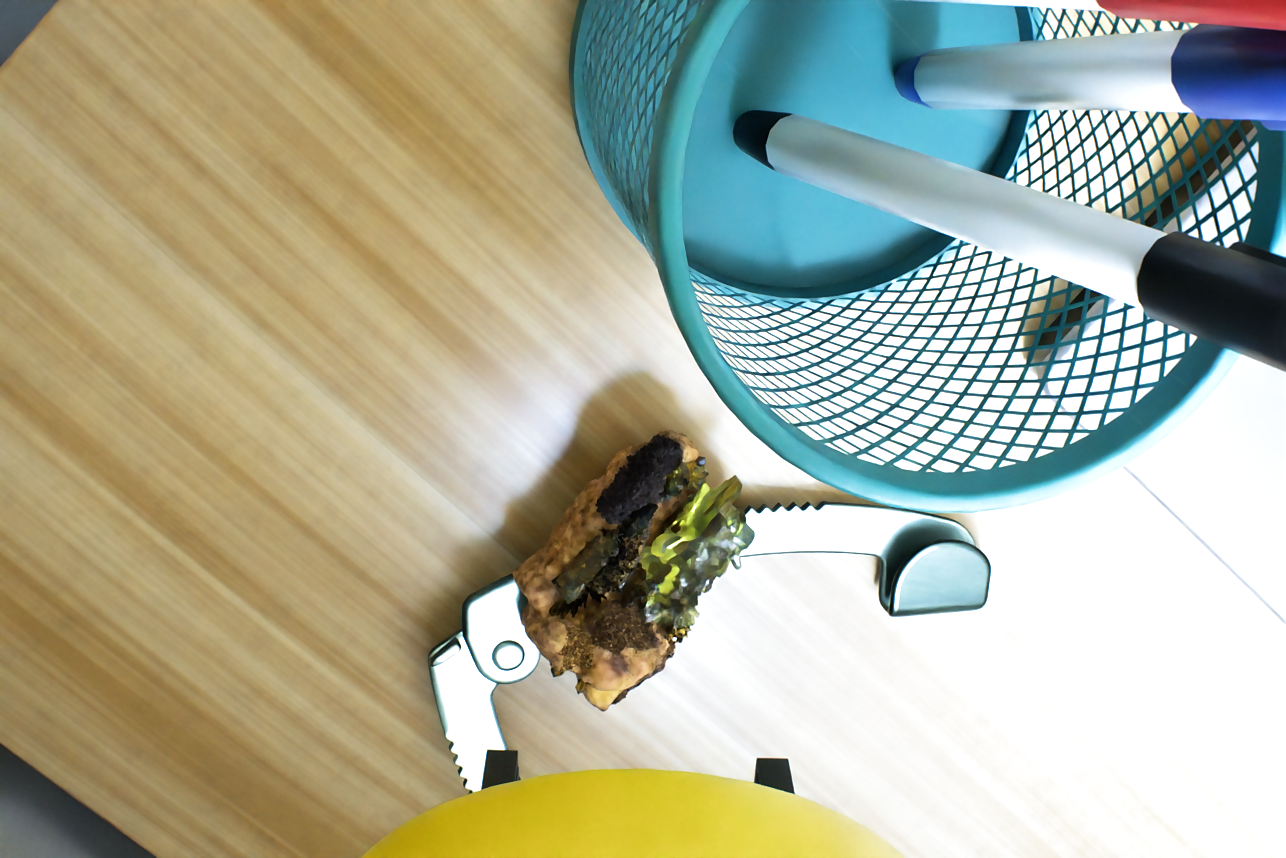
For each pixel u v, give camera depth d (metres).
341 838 0.318
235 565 0.293
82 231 0.267
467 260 0.280
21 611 0.290
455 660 0.296
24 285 0.269
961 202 0.223
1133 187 0.294
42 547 0.286
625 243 0.283
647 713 0.318
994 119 0.282
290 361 0.281
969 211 0.221
